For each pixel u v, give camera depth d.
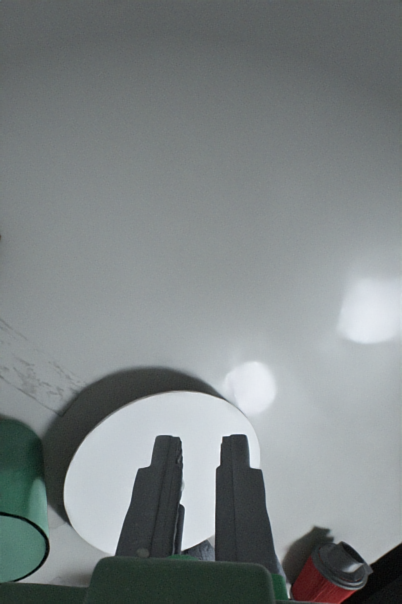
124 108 0.208
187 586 0.054
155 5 0.188
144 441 0.318
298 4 0.193
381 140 0.237
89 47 0.190
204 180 0.240
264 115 0.225
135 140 0.218
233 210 0.256
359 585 0.512
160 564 0.058
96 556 0.434
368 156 0.243
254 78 0.212
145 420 0.305
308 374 0.364
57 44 0.186
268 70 0.211
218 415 0.325
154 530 0.105
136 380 0.312
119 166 0.223
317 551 0.545
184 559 0.060
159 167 0.229
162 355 0.306
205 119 0.221
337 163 0.246
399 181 0.254
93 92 0.201
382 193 0.259
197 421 0.322
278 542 0.536
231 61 0.206
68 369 0.289
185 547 0.428
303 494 0.483
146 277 0.265
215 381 0.337
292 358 0.347
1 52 0.183
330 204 0.264
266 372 0.348
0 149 0.203
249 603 0.051
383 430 0.447
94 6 0.183
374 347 0.358
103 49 0.192
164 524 0.106
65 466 0.343
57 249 0.239
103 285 0.260
